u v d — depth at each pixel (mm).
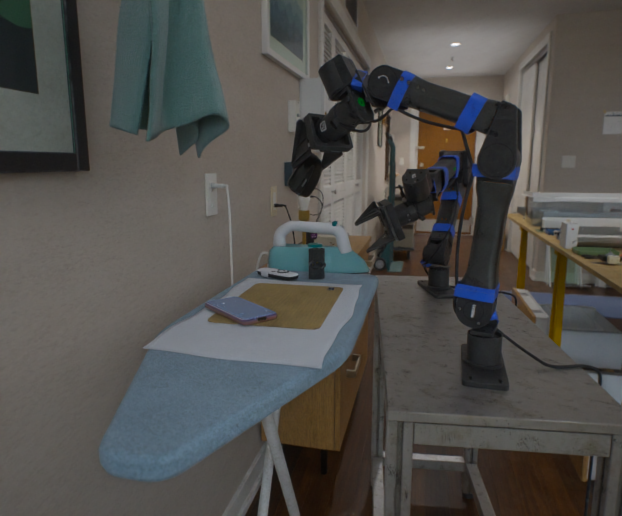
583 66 4619
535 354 991
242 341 807
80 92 811
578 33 4583
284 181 2096
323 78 966
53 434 817
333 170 3365
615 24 4500
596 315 3174
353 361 2102
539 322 2761
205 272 1366
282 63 1926
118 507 1005
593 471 1855
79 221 858
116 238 963
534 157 5594
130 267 1013
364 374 2816
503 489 1816
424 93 876
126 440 520
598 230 2171
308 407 1813
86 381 893
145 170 1053
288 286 1158
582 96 4663
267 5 1722
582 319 3140
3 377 713
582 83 4645
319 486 1839
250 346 784
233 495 1648
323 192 2820
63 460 842
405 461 778
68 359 844
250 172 1685
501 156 816
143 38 670
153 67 646
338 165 3567
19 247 732
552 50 4730
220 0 1392
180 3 735
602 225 2690
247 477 1744
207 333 846
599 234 2173
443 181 1419
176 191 1188
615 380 2308
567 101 4701
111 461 499
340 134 1003
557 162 4813
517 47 5918
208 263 1383
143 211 1052
